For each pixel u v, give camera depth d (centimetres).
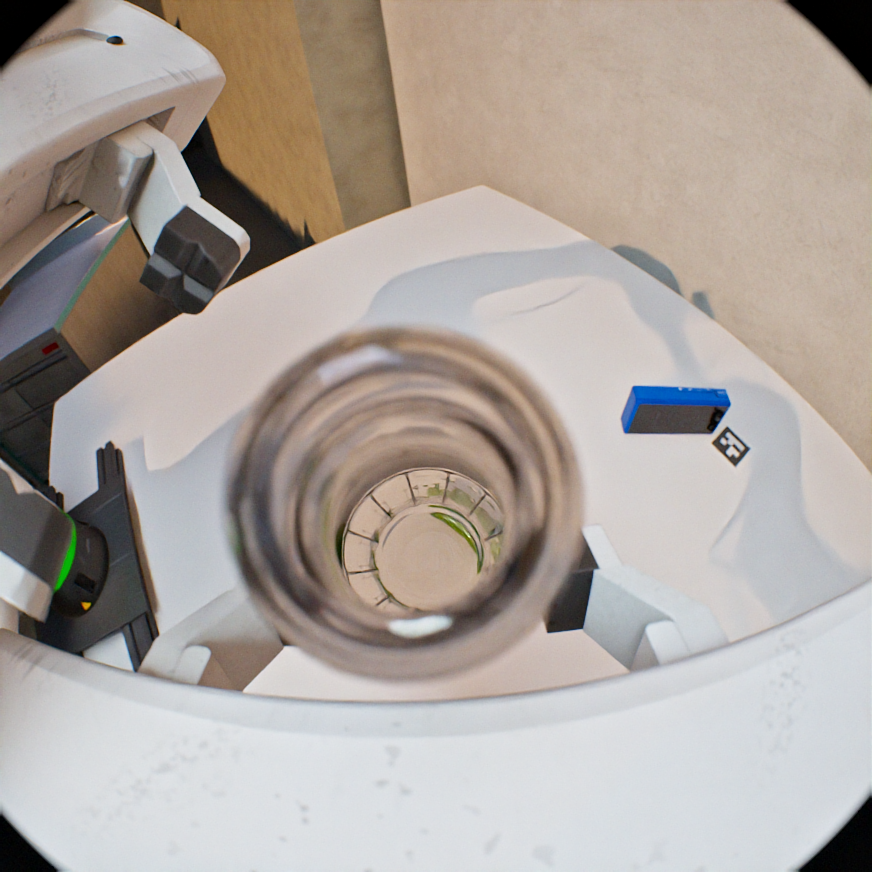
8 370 103.6
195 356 78.2
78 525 46.5
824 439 52.5
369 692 42.4
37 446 137.5
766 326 67.4
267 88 149.6
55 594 39.6
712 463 53.5
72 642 41.4
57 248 135.6
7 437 127.1
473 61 88.7
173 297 8.1
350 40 105.9
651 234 82.4
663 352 66.3
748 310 69.8
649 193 75.7
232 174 372.4
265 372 72.5
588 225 97.9
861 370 49.2
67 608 41.9
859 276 41.6
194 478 61.2
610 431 58.5
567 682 40.7
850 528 43.0
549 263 83.0
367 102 130.1
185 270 7.6
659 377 63.3
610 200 86.6
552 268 81.9
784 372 68.0
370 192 162.0
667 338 68.1
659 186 72.2
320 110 123.7
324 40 101.6
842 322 49.5
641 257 89.1
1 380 105.2
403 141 144.7
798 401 57.5
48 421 129.3
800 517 46.2
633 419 54.7
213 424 67.1
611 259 83.0
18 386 110.8
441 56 96.0
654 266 87.2
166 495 59.9
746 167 51.4
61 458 67.6
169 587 51.0
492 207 100.0
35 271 138.3
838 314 49.7
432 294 79.8
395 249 91.1
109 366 82.1
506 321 73.4
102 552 48.0
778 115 38.0
